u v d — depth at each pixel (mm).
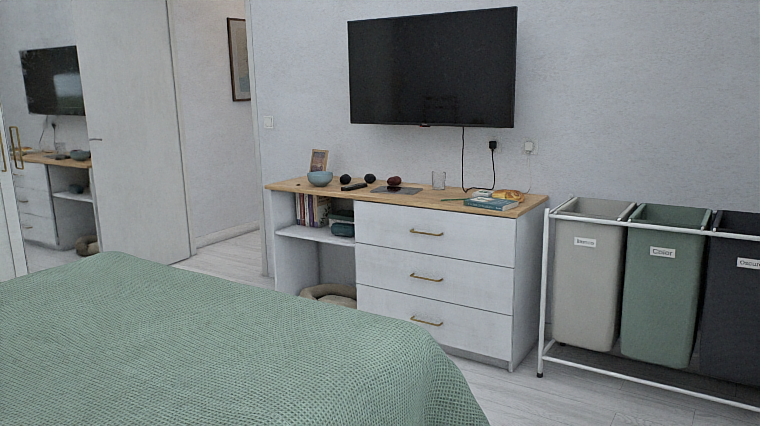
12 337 1575
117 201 4013
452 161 3165
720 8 2362
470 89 2860
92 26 3736
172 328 1637
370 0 3248
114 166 3968
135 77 4039
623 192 2709
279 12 3621
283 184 3353
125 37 3944
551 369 2750
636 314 2411
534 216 2767
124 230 4083
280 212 3450
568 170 2829
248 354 1471
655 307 2364
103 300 1860
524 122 2902
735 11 2336
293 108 3713
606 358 2845
